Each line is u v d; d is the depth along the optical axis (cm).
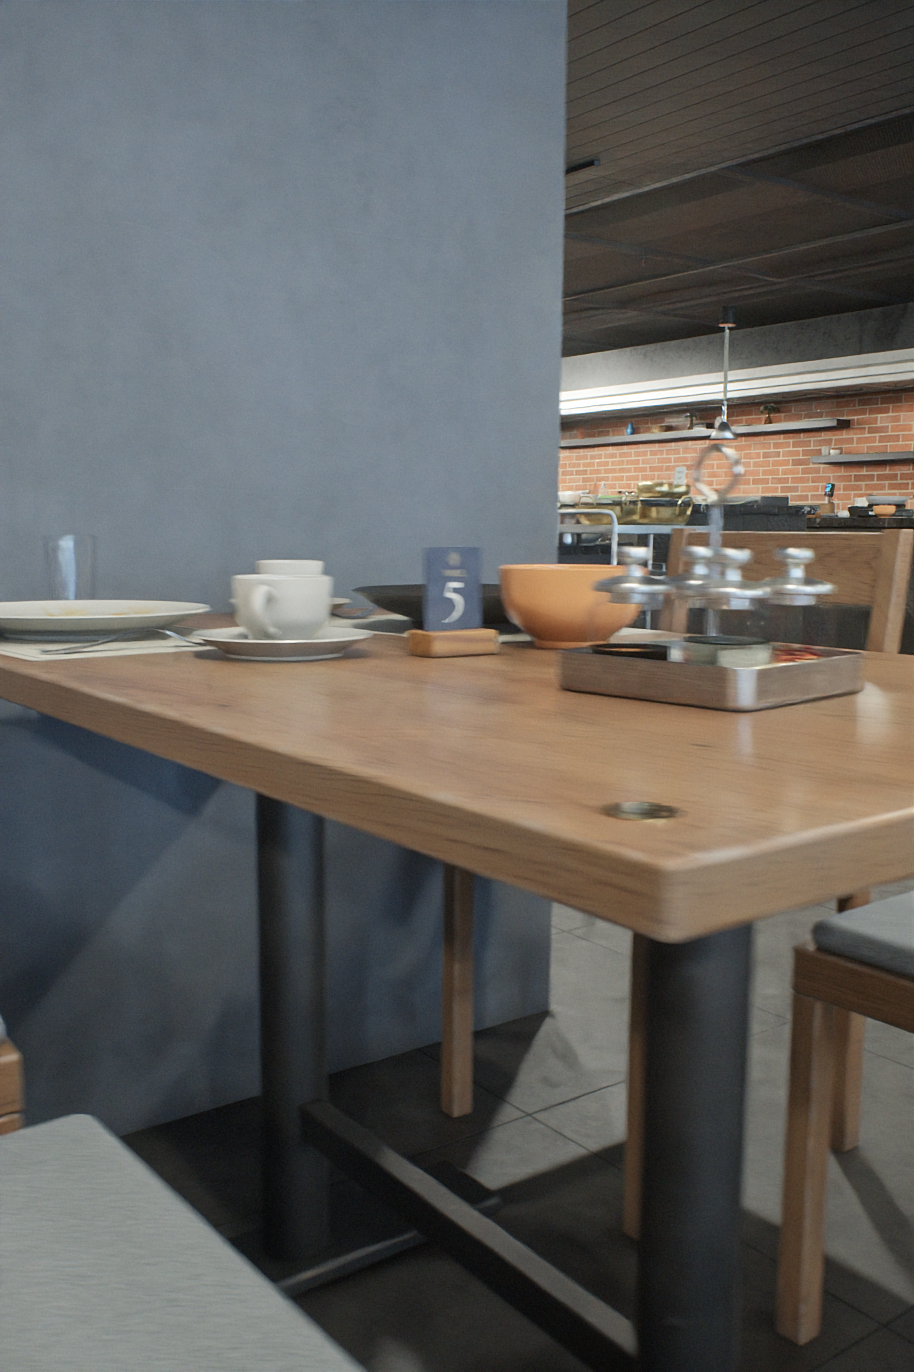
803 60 432.2
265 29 167.9
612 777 55.6
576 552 604.6
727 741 65.3
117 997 172.1
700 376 1048.6
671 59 432.3
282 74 170.1
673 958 85.7
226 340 169.9
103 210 157.9
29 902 163.1
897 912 127.6
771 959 248.3
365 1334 132.2
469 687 86.9
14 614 132.8
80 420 159.4
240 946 182.7
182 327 166.0
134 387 163.1
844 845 47.0
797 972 126.3
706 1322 88.8
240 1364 58.1
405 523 191.0
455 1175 158.9
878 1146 173.1
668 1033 86.6
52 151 153.3
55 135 153.3
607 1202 158.3
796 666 78.7
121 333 161.2
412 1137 174.9
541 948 218.9
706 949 84.7
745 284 825.0
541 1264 107.6
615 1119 180.6
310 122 173.5
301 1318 61.9
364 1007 197.5
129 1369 57.8
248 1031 185.3
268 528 177.2
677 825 46.6
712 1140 86.7
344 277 179.6
